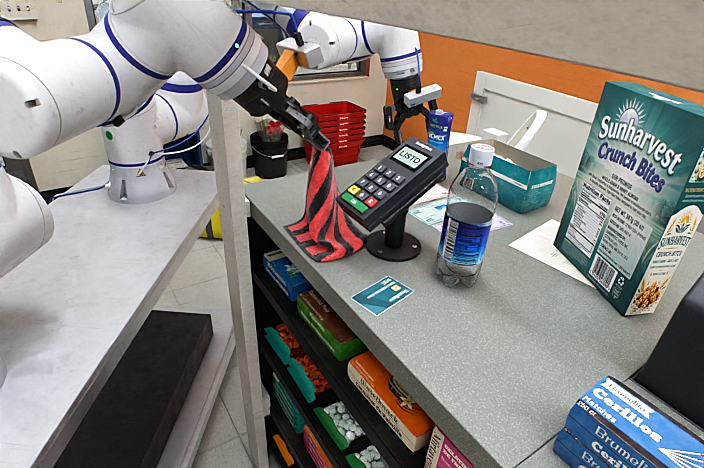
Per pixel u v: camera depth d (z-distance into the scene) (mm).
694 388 478
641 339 602
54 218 1185
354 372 761
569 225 759
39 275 966
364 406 736
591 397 418
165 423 1272
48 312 866
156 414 1258
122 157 1223
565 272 735
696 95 1949
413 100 1012
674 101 558
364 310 629
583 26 226
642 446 373
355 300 646
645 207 593
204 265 2331
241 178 864
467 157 999
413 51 1010
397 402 698
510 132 2408
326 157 722
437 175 699
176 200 1312
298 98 3455
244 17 3028
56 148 2697
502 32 268
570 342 591
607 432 389
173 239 1125
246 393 1222
